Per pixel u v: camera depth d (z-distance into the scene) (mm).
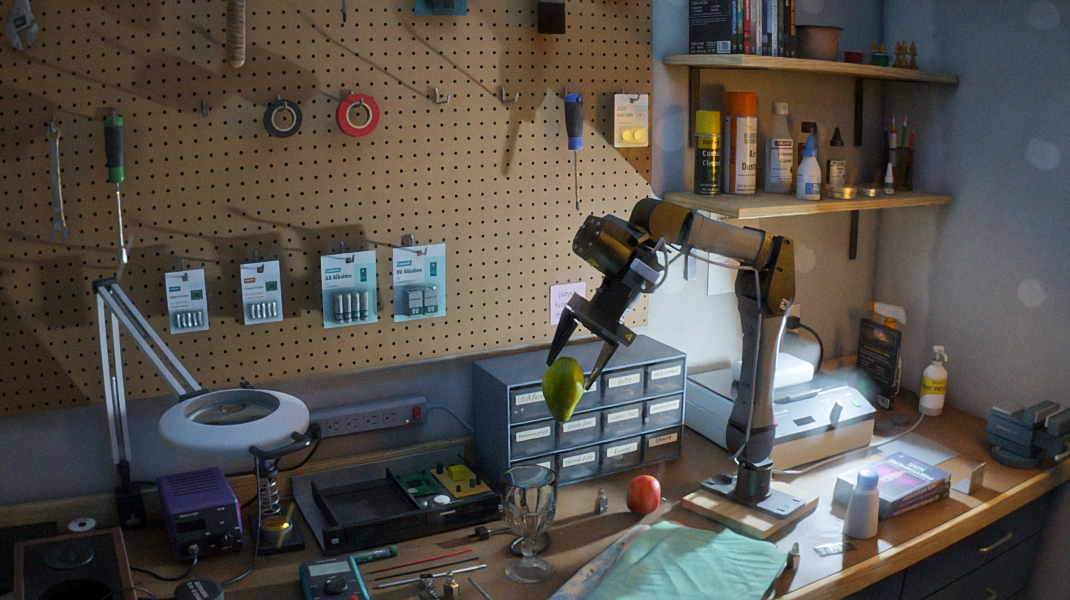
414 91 1487
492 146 1577
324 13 1384
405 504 1470
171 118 1305
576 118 1584
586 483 1624
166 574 1255
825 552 1337
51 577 923
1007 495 1481
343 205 1474
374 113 1419
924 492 1464
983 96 1768
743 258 1352
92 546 1008
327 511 1425
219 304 1408
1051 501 1693
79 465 1362
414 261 1513
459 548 1387
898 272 2080
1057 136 1603
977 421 1848
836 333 2132
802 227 2001
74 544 1003
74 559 971
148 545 1337
